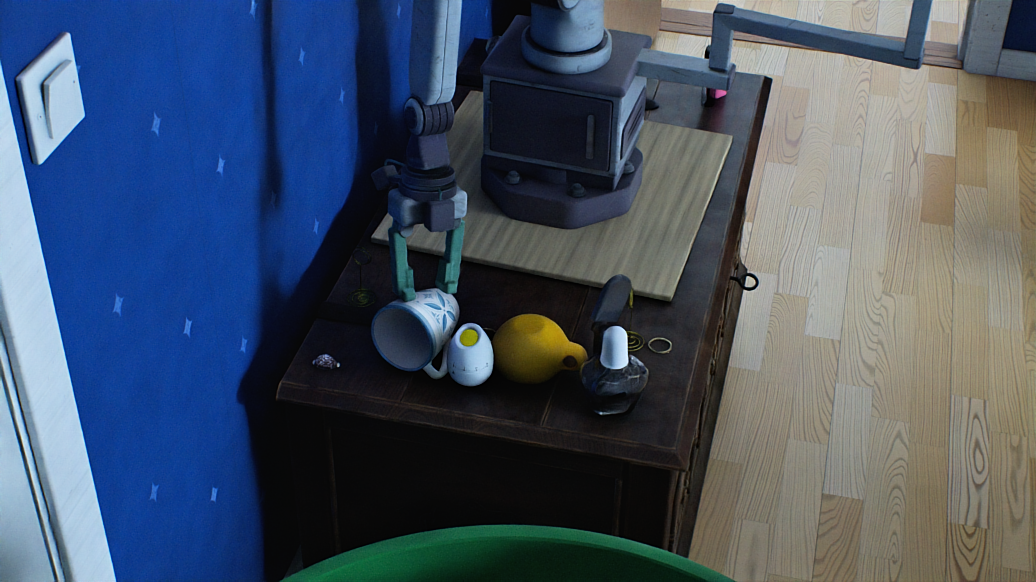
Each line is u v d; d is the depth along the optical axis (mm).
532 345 1838
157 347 1625
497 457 1866
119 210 1485
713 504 2415
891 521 2392
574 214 2103
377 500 1963
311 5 1931
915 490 2448
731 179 2249
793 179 3173
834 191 3140
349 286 2023
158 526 1702
